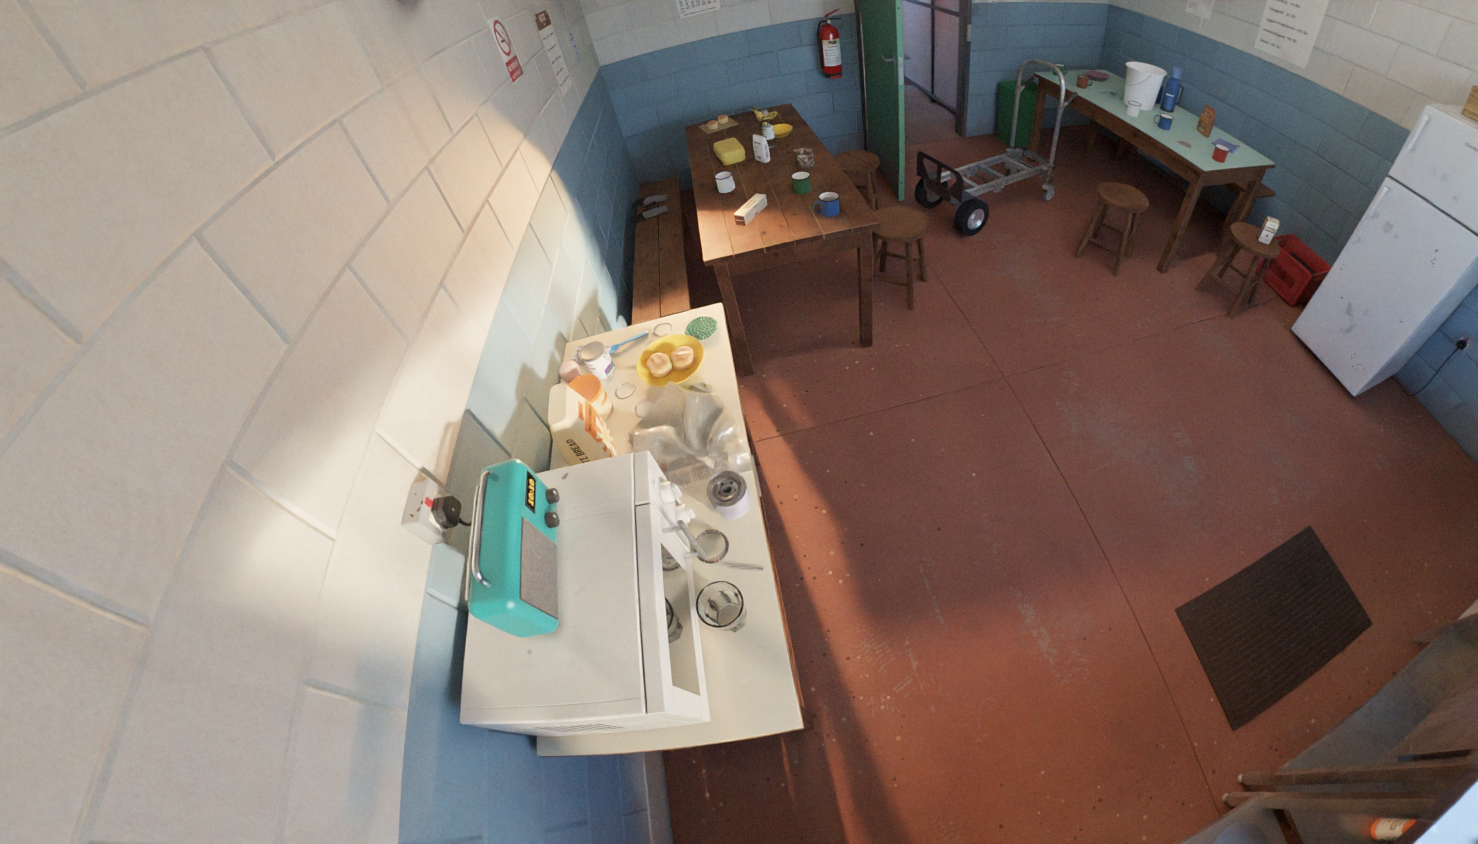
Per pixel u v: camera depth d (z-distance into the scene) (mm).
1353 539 1263
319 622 459
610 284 2373
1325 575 1224
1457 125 845
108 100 250
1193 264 2503
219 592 337
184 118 348
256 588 385
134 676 220
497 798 638
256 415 446
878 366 2404
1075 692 1304
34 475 181
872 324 2383
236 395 420
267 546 418
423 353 839
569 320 1703
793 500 2011
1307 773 692
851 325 2622
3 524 151
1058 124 2681
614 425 1303
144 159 301
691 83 3358
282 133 517
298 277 547
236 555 372
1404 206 1167
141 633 240
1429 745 431
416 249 863
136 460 280
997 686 1387
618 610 700
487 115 1265
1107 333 2278
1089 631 1423
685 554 945
